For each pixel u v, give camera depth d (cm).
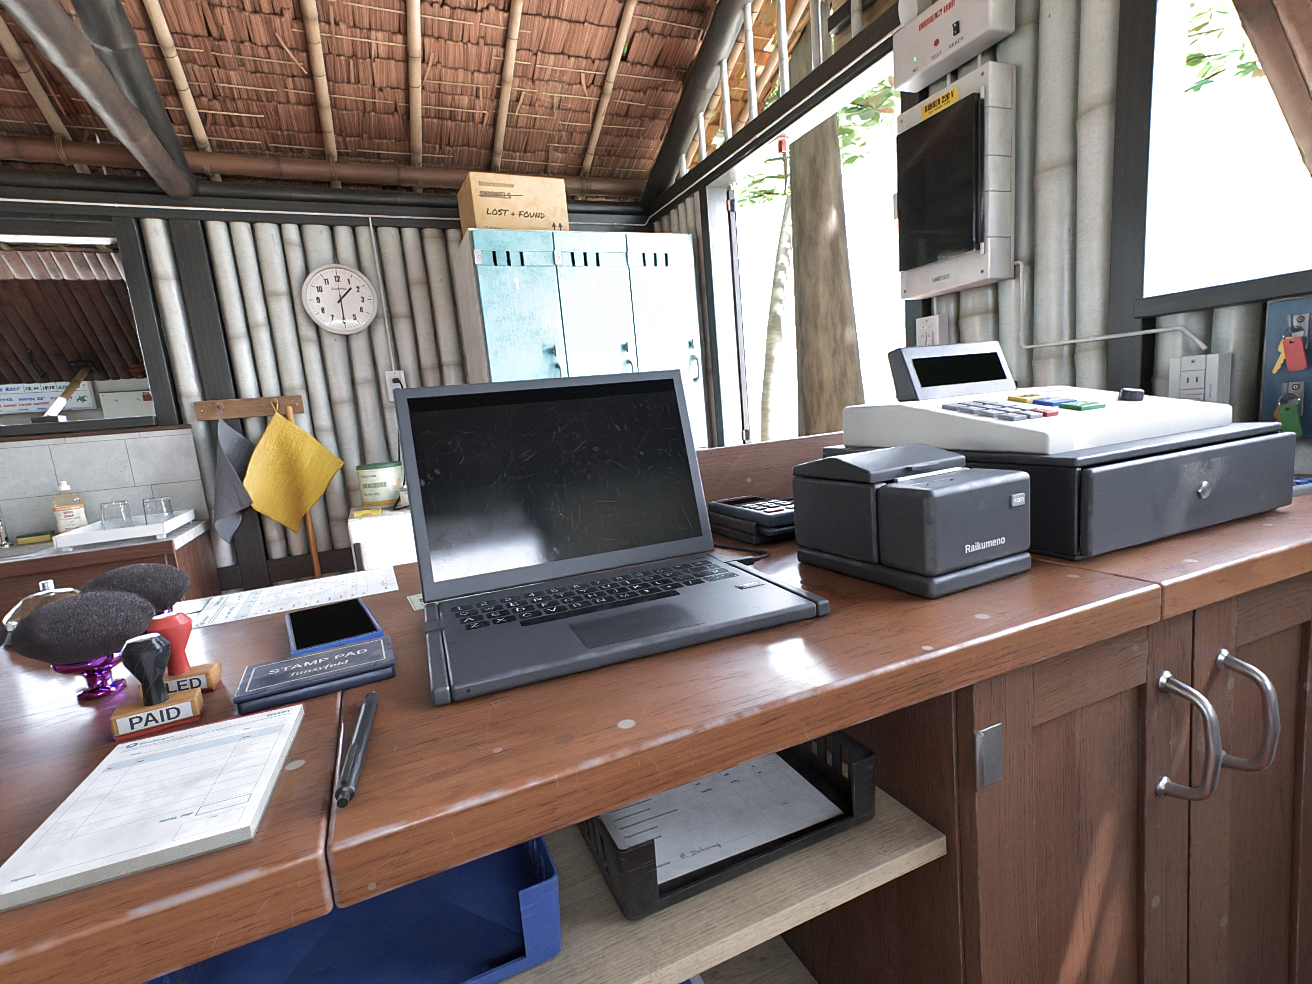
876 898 67.9
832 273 449.3
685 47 250.3
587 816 36.7
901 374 93.1
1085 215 127.1
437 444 68.2
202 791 35.9
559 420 72.9
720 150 238.0
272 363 247.3
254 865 30.5
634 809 63.8
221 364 239.4
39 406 399.9
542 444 71.9
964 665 48.0
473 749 39.0
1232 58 681.9
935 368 93.9
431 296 269.0
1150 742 63.5
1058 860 60.8
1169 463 67.5
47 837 33.2
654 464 75.9
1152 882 66.0
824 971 79.5
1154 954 67.3
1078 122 126.5
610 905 52.6
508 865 57.7
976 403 82.4
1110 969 65.8
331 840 31.8
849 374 457.7
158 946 28.9
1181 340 115.6
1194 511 70.2
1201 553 64.7
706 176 249.3
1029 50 134.5
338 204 249.2
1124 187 119.6
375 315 255.5
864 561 64.5
